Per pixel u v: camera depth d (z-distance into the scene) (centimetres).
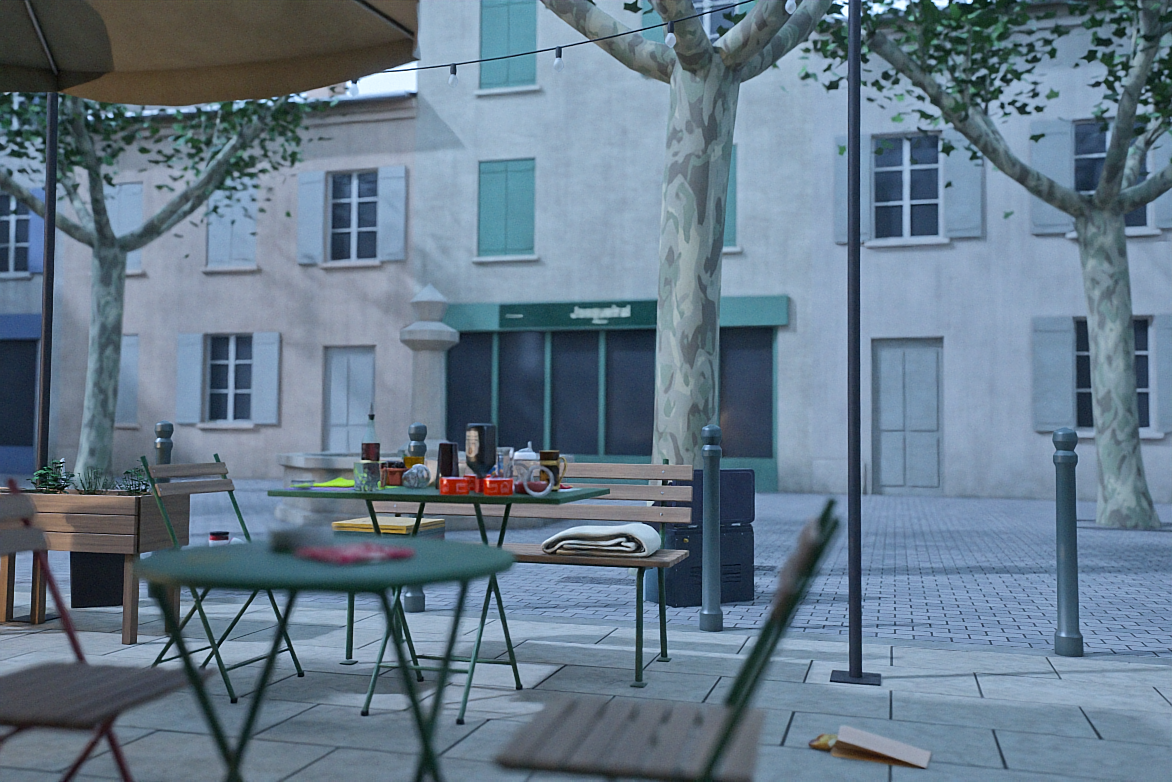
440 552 178.8
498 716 341.1
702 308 665.4
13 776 282.7
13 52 342.3
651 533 403.5
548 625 497.5
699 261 665.4
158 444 575.3
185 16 316.1
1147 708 363.6
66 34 335.5
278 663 415.3
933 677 402.2
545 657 428.4
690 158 666.1
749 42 653.4
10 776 282.7
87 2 317.3
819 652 444.4
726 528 569.8
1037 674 410.5
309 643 452.9
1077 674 411.9
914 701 366.5
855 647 396.2
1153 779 289.7
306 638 463.6
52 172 516.6
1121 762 303.6
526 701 359.8
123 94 346.4
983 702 366.8
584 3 691.6
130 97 345.4
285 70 329.5
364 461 383.3
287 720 335.4
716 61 664.6
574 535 392.1
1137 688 391.5
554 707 174.3
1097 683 398.0
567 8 692.0
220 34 321.9
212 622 500.6
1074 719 347.6
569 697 180.8
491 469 378.1
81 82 354.0
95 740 203.1
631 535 387.6
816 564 137.4
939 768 294.6
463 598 184.1
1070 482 448.3
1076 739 325.1
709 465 491.2
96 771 286.8
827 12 746.0
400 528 408.7
